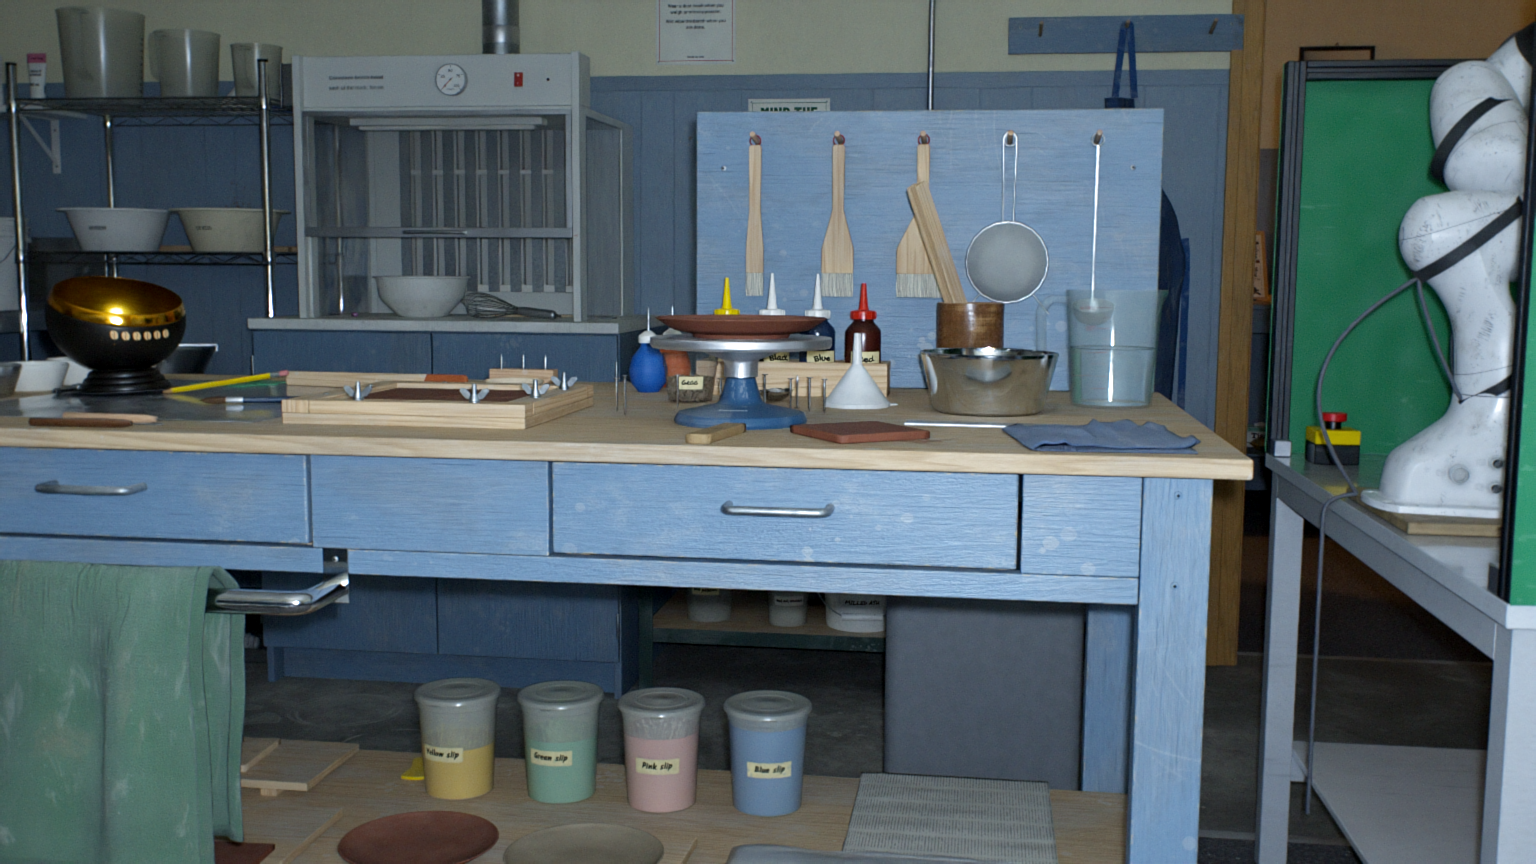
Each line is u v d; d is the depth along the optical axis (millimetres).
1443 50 5890
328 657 3624
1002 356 1655
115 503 1522
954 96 3756
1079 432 1421
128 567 1434
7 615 1449
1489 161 1800
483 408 1526
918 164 2002
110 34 4068
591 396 1780
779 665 3779
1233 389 3723
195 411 1673
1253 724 3317
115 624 1423
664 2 3833
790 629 3512
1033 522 1387
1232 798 2851
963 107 3756
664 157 3883
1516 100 1850
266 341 3478
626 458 1406
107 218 3716
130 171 4106
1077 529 1381
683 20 3831
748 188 2070
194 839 1438
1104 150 1994
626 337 3436
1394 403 2409
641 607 3512
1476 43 5869
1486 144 1799
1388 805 2181
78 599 1435
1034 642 2558
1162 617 1379
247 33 4010
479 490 1463
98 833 1456
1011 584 1396
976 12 3724
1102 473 1342
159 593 1420
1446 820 2123
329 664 3626
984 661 2572
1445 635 4142
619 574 1452
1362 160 2373
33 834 1465
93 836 1460
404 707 3398
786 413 1570
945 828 1901
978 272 1999
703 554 1436
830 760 3054
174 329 1895
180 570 1426
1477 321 1745
